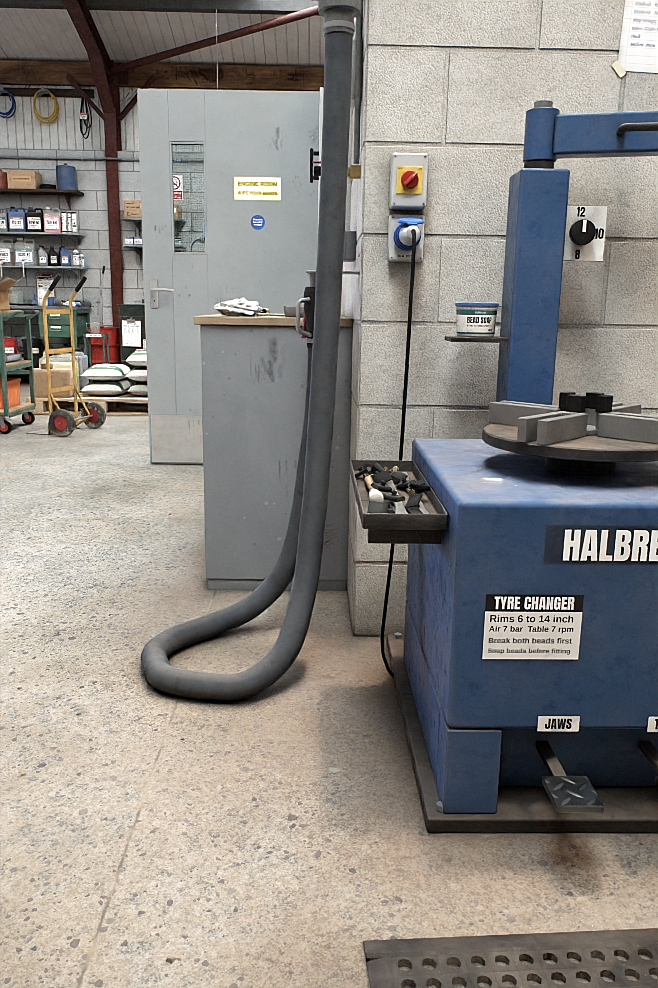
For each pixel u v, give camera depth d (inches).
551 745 61.26
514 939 48.24
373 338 85.47
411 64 79.61
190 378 186.54
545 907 51.23
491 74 79.97
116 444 217.31
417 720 71.86
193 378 186.54
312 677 82.51
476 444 75.89
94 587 107.67
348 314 112.30
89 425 244.28
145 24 343.75
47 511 146.47
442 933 48.97
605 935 48.66
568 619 55.36
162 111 173.83
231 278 181.60
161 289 179.58
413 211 82.69
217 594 105.77
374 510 60.20
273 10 323.17
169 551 123.87
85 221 380.80
